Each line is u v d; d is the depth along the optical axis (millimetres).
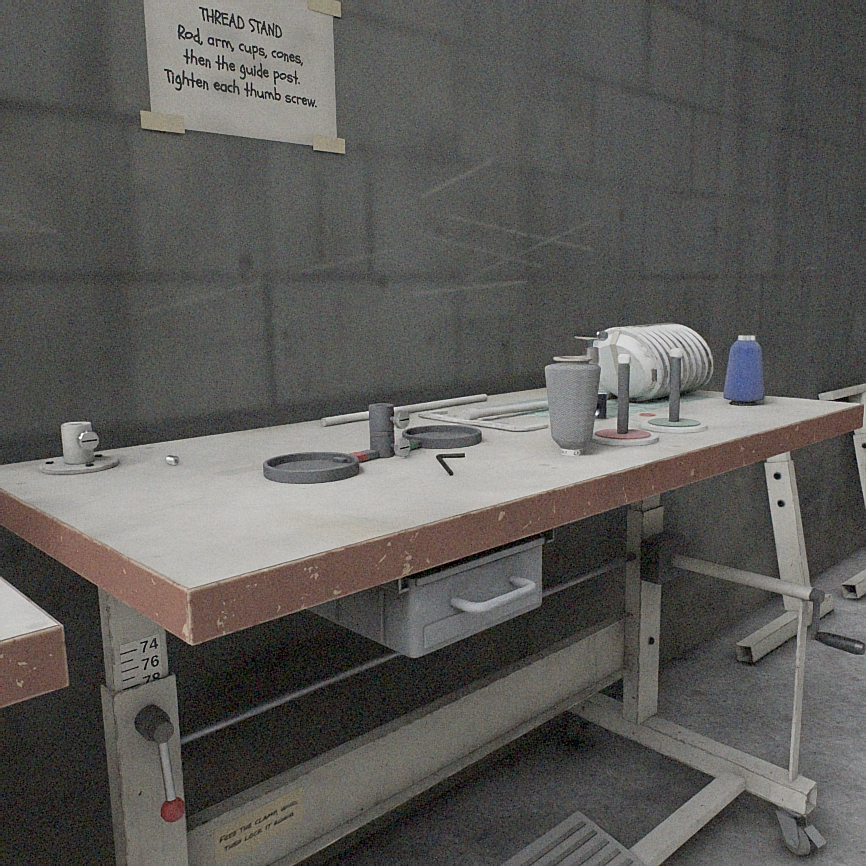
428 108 1402
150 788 908
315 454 947
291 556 619
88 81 1022
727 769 1494
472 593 765
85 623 1095
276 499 790
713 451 1026
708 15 1966
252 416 1234
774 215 2311
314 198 1266
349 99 1290
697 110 1979
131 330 1093
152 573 591
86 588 1090
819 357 2629
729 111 2081
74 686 1094
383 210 1360
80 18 1007
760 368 1346
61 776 1095
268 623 1295
